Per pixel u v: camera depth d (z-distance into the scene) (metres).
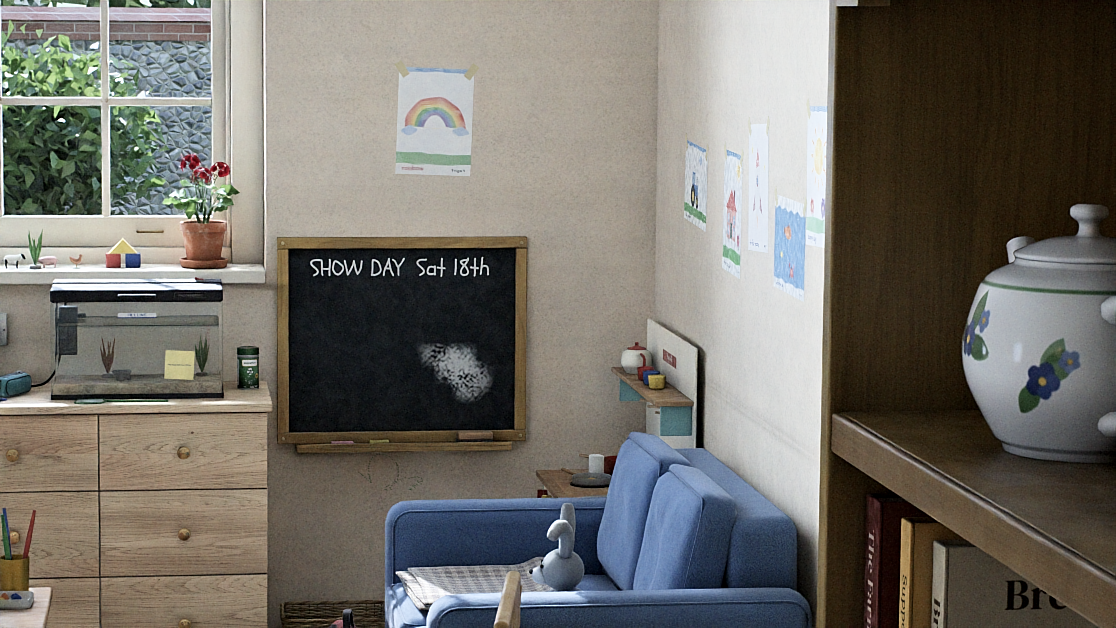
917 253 1.700
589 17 7.536
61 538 7.029
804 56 5.826
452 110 7.510
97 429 7.011
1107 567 1.224
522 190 7.564
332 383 7.535
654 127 7.597
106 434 7.016
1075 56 1.700
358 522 7.603
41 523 7.018
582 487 7.335
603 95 7.566
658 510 5.970
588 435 7.669
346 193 7.494
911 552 1.610
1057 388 1.489
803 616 5.624
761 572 5.709
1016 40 1.694
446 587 6.336
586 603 5.564
